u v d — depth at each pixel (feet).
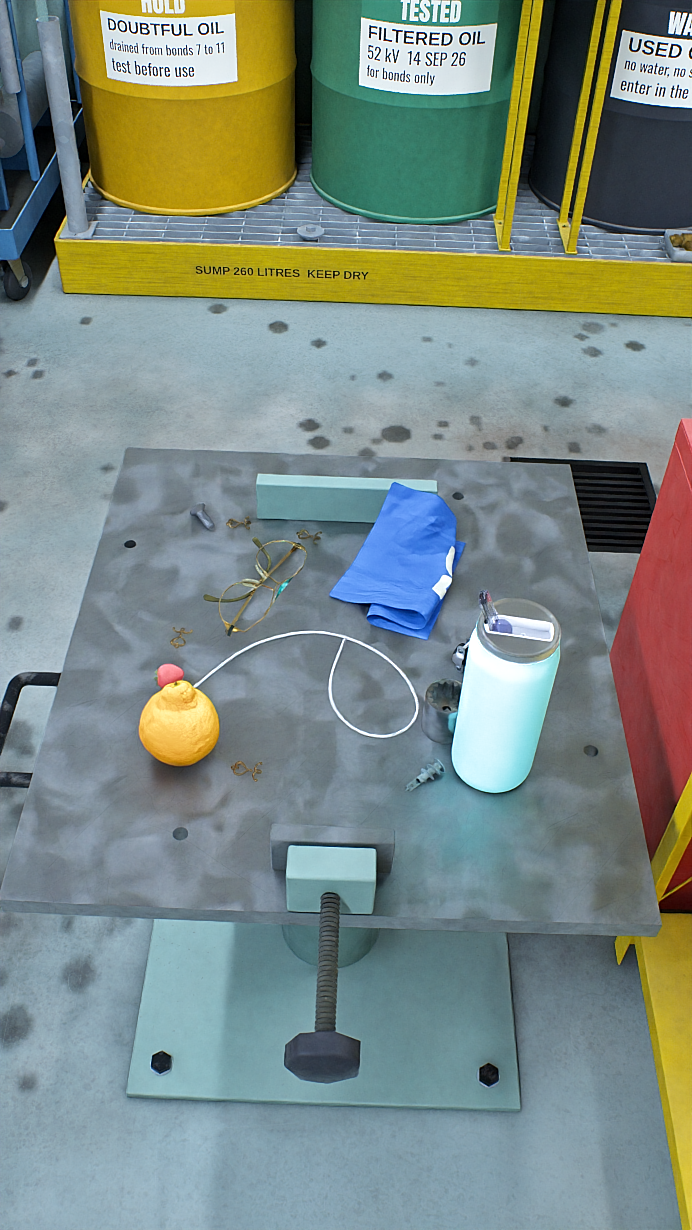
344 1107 4.280
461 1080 4.332
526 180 9.701
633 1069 4.417
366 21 7.912
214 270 8.726
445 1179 4.092
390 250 8.585
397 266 8.657
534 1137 4.213
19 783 3.039
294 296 8.880
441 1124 4.242
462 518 3.900
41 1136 4.160
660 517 4.770
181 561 3.693
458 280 8.732
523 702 2.724
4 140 8.762
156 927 4.785
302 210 9.129
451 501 3.968
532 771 3.094
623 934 2.792
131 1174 4.071
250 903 2.766
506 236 8.542
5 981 4.618
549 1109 4.293
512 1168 4.126
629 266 8.591
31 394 7.836
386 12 7.797
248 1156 4.134
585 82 8.171
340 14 8.034
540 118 9.147
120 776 3.041
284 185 9.302
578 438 7.624
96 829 2.913
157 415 7.682
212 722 2.996
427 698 3.094
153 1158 4.117
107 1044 4.435
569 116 8.648
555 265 8.608
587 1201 4.044
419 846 2.904
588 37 8.152
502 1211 4.013
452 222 8.961
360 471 4.083
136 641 3.418
